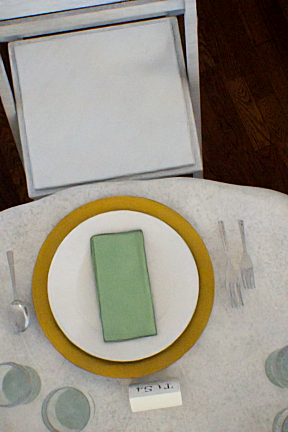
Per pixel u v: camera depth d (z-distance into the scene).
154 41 2.158
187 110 2.143
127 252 1.737
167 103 2.133
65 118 2.133
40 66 2.154
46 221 1.768
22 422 1.714
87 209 1.759
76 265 1.741
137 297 1.723
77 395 1.720
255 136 2.573
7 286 1.755
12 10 1.897
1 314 1.747
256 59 2.609
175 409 1.712
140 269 1.730
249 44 2.616
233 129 2.578
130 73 2.147
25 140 2.140
